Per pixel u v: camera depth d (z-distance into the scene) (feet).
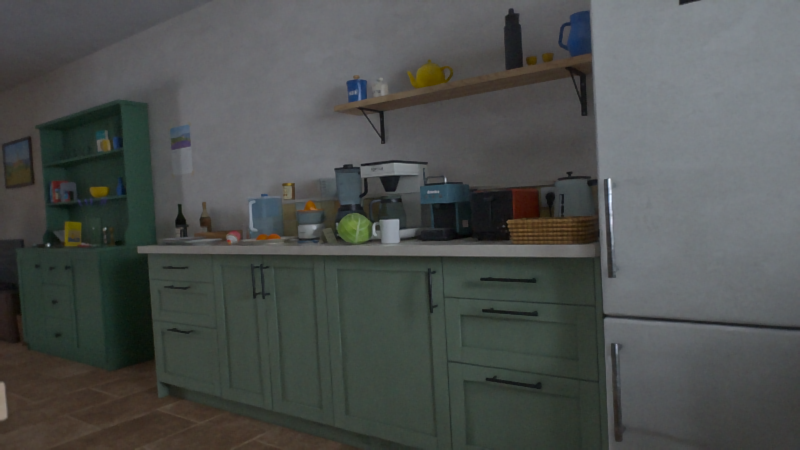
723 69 4.543
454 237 7.251
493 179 8.235
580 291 5.667
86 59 15.254
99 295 12.510
